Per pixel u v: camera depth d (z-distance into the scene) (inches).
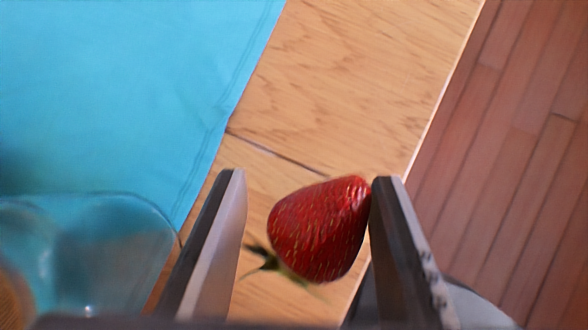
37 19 9.03
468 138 37.34
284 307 8.23
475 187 37.00
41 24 9.02
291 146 8.44
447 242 36.89
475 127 37.35
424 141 37.64
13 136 8.90
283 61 8.57
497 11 37.92
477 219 36.81
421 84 8.30
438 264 36.82
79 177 8.71
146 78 8.74
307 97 8.48
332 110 8.42
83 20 8.94
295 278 4.56
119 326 2.07
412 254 3.17
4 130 8.93
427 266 3.04
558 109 36.86
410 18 8.41
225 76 8.60
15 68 9.00
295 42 8.58
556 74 37.08
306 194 4.18
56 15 9.00
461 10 8.34
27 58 8.99
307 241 3.85
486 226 36.70
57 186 8.74
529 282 36.10
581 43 37.07
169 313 2.60
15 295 3.94
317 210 3.95
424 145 37.62
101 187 8.66
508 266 36.33
